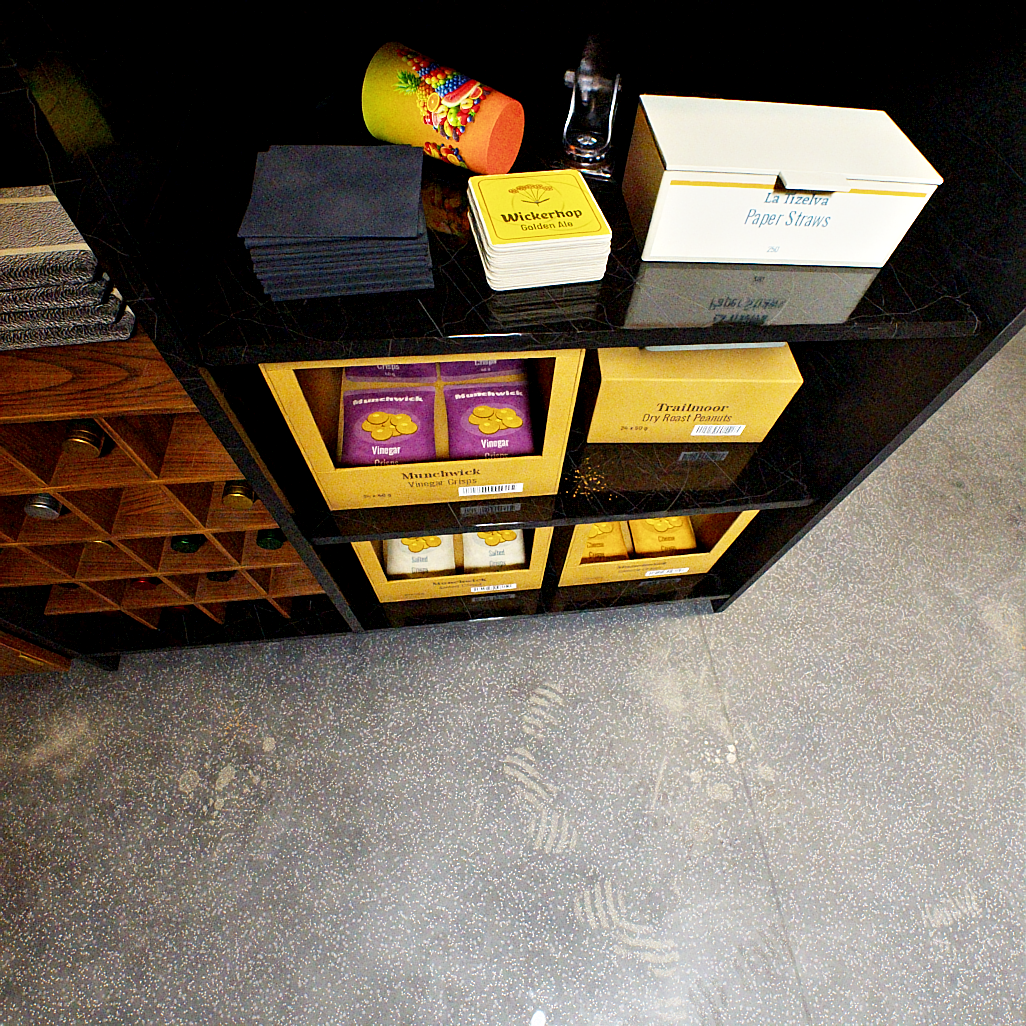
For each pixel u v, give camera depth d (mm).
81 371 454
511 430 668
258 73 531
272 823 814
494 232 394
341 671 938
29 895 740
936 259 484
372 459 637
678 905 794
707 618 1032
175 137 356
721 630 1021
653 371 621
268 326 384
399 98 456
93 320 448
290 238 361
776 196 407
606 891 798
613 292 427
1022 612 1079
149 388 450
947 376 498
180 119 364
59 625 785
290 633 867
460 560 948
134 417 490
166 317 335
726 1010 731
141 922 736
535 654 976
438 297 411
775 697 963
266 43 560
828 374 665
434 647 971
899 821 869
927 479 1240
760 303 433
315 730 886
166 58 346
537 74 624
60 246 419
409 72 450
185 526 612
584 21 690
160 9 339
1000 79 419
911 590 1089
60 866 761
